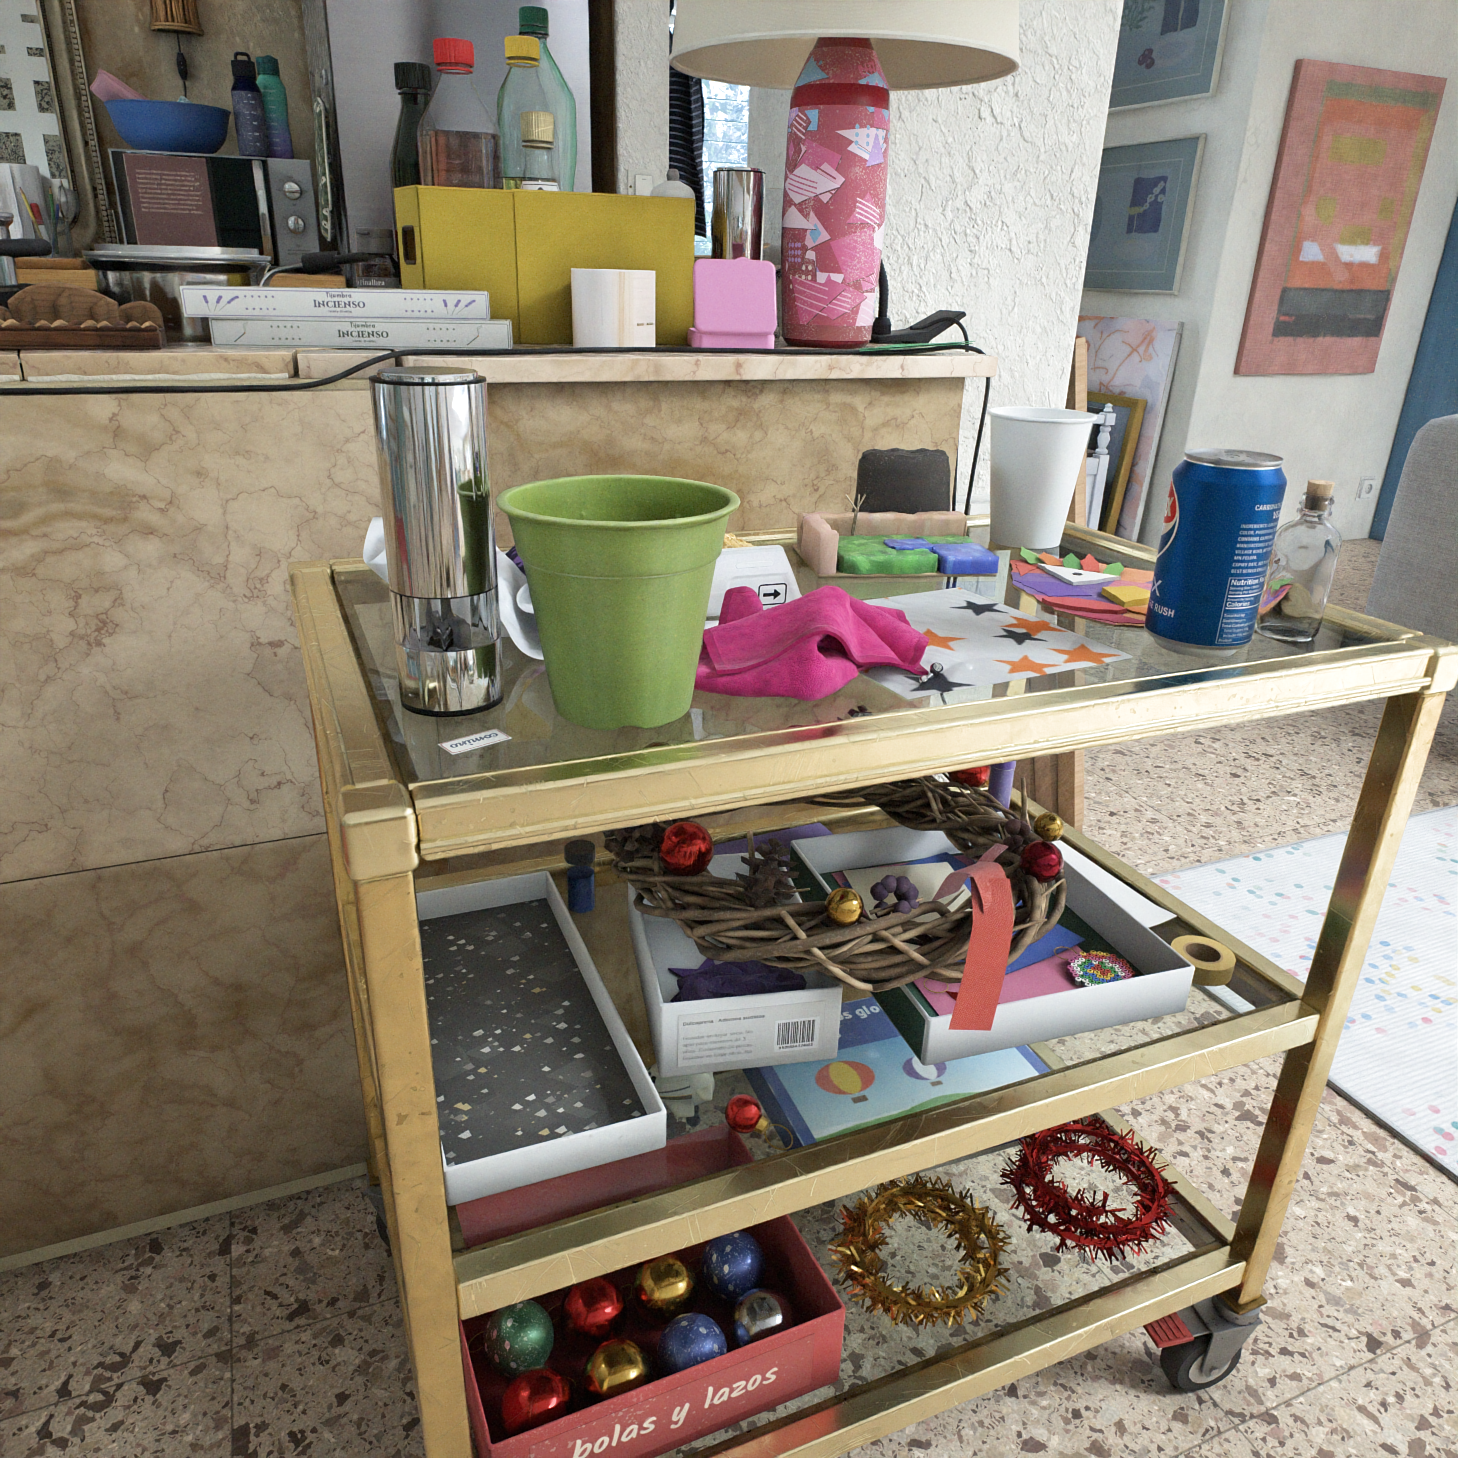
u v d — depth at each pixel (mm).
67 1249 1068
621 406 967
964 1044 750
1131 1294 876
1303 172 3493
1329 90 3415
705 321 1036
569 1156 645
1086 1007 774
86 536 842
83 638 868
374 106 2462
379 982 482
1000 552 1604
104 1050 1003
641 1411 723
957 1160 1003
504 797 472
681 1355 767
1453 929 1669
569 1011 787
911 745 551
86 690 883
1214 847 1905
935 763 557
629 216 1048
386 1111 510
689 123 2862
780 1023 729
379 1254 1080
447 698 549
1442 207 3815
